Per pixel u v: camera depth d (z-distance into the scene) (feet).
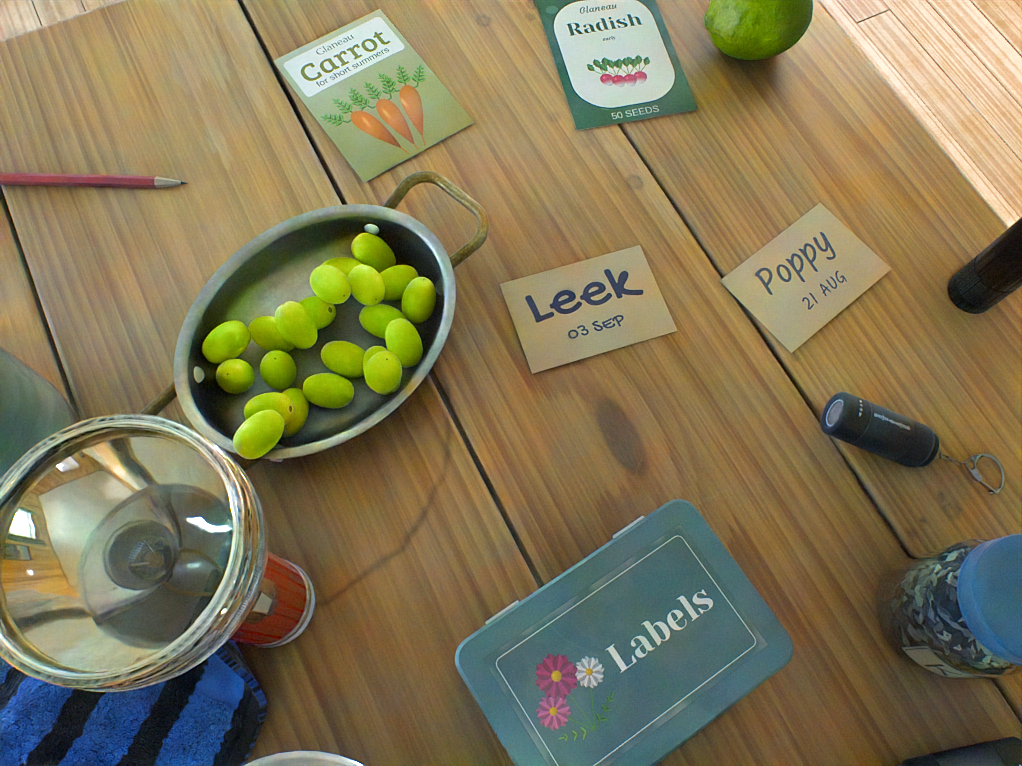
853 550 1.369
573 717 1.105
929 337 1.520
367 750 1.231
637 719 1.107
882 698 1.284
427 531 1.355
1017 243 1.351
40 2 4.838
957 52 4.949
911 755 1.255
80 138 1.613
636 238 1.574
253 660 1.272
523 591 1.325
